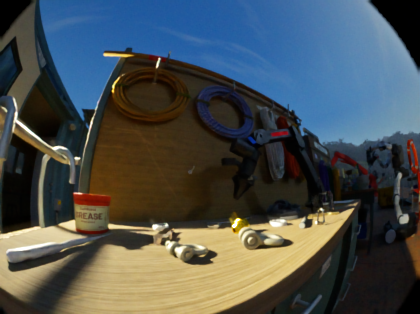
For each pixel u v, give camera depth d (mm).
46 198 1182
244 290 95
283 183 857
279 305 115
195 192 588
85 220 230
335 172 1209
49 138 1358
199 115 652
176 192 555
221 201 631
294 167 821
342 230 214
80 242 156
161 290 97
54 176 1373
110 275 104
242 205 677
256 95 938
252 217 588
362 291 304
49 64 638
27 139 149
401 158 532
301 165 578
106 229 273
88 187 406
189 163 602
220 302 81
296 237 222
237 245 230
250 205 699
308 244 172
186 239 281
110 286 85
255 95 932
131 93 545
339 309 314
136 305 69
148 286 100
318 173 1065
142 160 521
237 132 705
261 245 202
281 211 446
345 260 370
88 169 411
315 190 552
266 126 803
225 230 363
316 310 177
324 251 148
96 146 451
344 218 259
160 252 197
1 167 316
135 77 540
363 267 551
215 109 725
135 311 62
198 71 742
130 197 478
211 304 79
